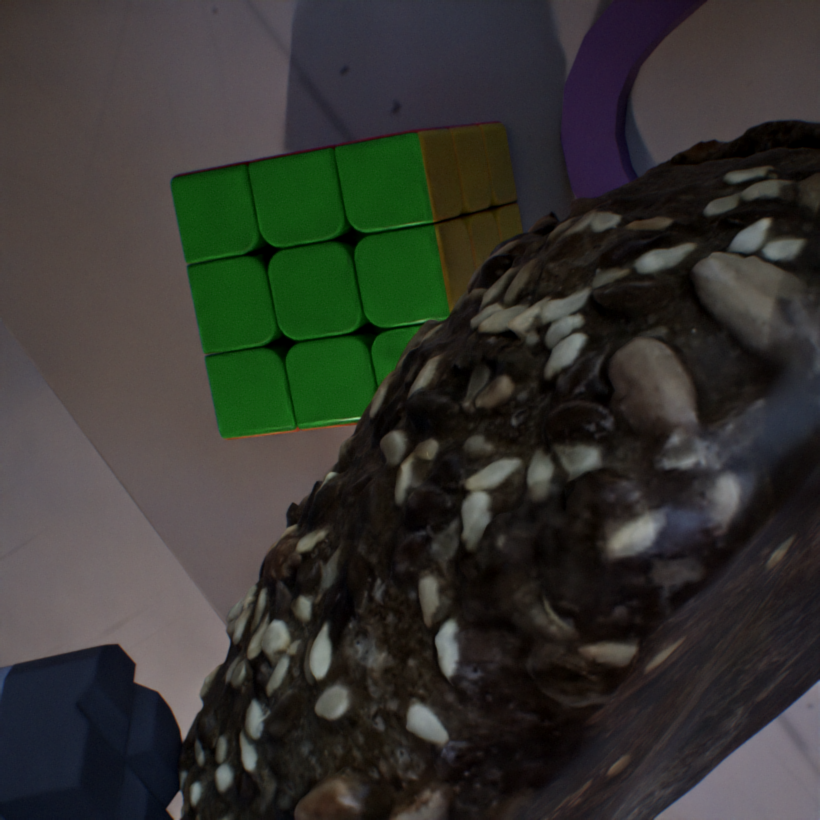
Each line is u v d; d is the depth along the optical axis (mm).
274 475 409
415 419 123
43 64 403
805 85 346
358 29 375
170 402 414
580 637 111
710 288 108
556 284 119
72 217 410
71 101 403
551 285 119
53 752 141
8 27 404
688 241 115
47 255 415
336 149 324
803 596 153
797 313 106
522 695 114
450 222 329
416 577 118
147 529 603
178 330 408
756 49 348
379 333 340
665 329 110
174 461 418
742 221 113
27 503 617
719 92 352
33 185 412
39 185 411
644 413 107
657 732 137
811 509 117
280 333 341
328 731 124
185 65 391
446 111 373
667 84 356
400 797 120
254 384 342
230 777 136
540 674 112
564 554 109
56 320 419
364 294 330
